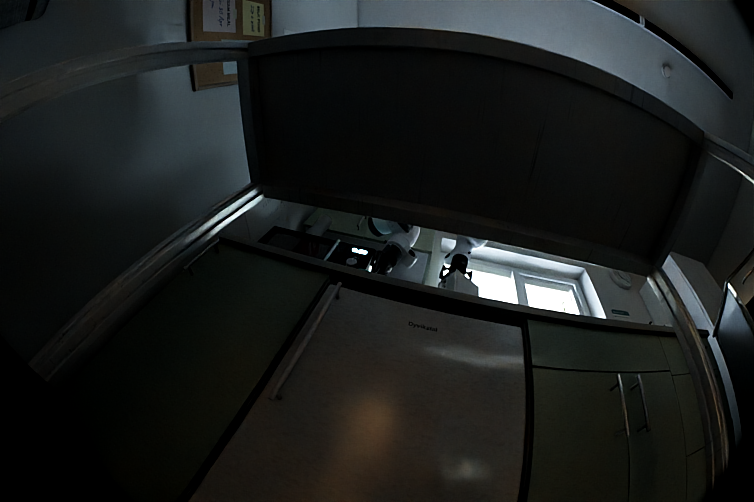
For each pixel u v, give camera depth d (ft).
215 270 2.484
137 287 1.147
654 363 1.062
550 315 1.814
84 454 0.256
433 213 1.684
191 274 2.391
